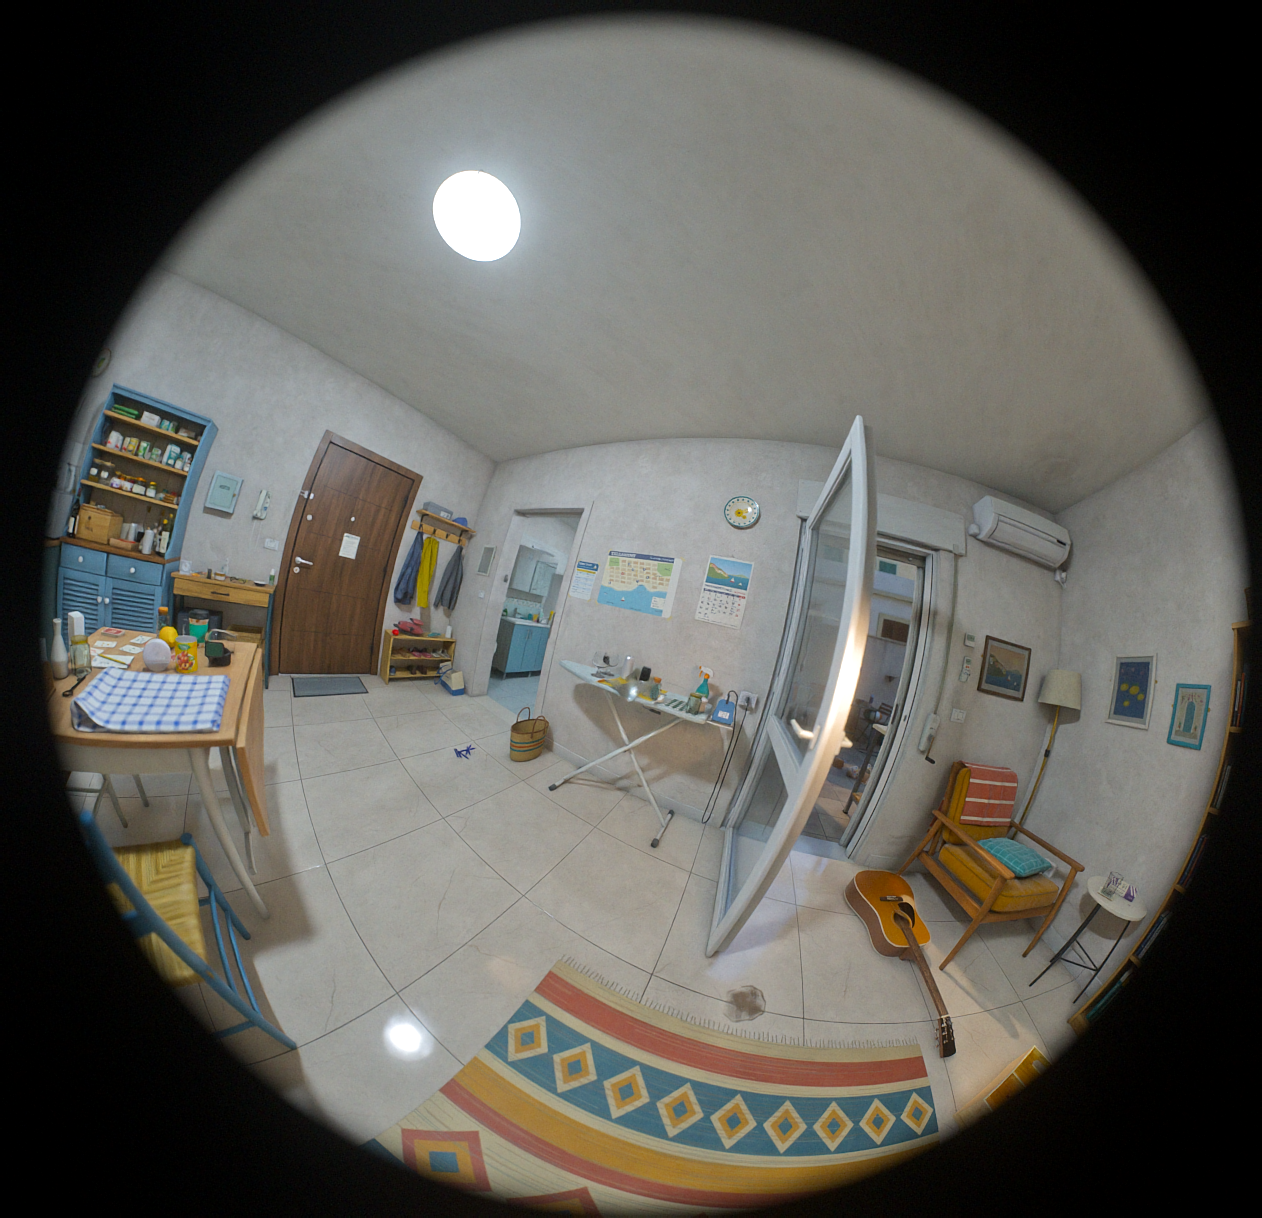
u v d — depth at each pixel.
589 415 1.808
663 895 0.879
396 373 1.225
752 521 1.599
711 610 1.655
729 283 0.650
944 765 0.961
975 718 0.918
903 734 1.134
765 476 1.613
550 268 0.648
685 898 0.872
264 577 0.952
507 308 0.858
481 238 0.410
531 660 3.662
